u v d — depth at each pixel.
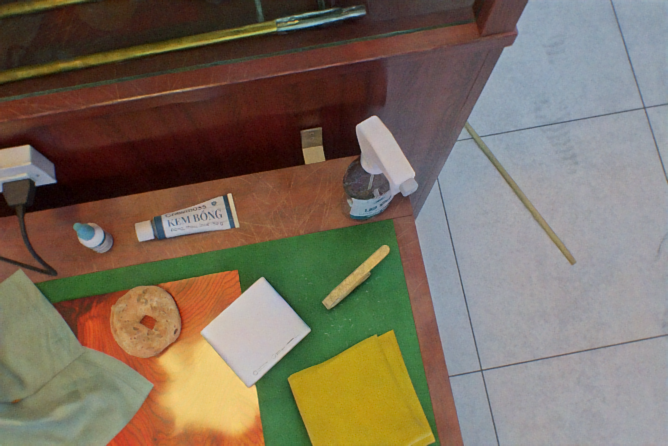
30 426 0.851
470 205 1.805
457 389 1.695
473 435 1.669
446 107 0.970
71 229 0.948
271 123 0.908
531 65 1.900
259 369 0.882
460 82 0.892
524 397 1.691
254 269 0.935
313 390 0.881
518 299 1.747
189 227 0.927
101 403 0.881
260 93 0.812
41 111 0.754
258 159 1.036
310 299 0.926
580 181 1.821
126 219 0.951
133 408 0.887
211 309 0.921
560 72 1.895
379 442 0.868
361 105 0.905
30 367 0.898
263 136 0.948
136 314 0.900
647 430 1.673
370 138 0.707
